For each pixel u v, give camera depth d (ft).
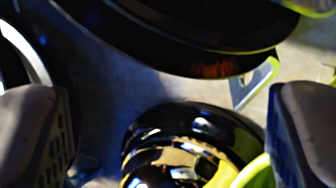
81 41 0.994
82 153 1.126
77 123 0.968
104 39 0.555
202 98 0.959
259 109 0.928
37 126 0.343
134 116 1.028
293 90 0.365
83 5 0.558
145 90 0.994
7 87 0.964
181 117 0.956
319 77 0.859
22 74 0.959
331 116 0.348
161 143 0.935
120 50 0.558
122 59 0.981
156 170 0.903
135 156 0.959
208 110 0.944
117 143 1.079
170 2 0.588
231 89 0.789
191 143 0.919
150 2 0.568
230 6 0.636
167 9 0.578
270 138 0.377
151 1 0.574
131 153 0.973
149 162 0.918
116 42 0.558
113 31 0.560
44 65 0.917
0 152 0.323
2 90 0.943
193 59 0.590
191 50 0.590
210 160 0.908
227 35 0.578
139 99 1.009
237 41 0.580
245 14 0.640
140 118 1.002
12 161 0.315
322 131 0.332
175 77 0.958
